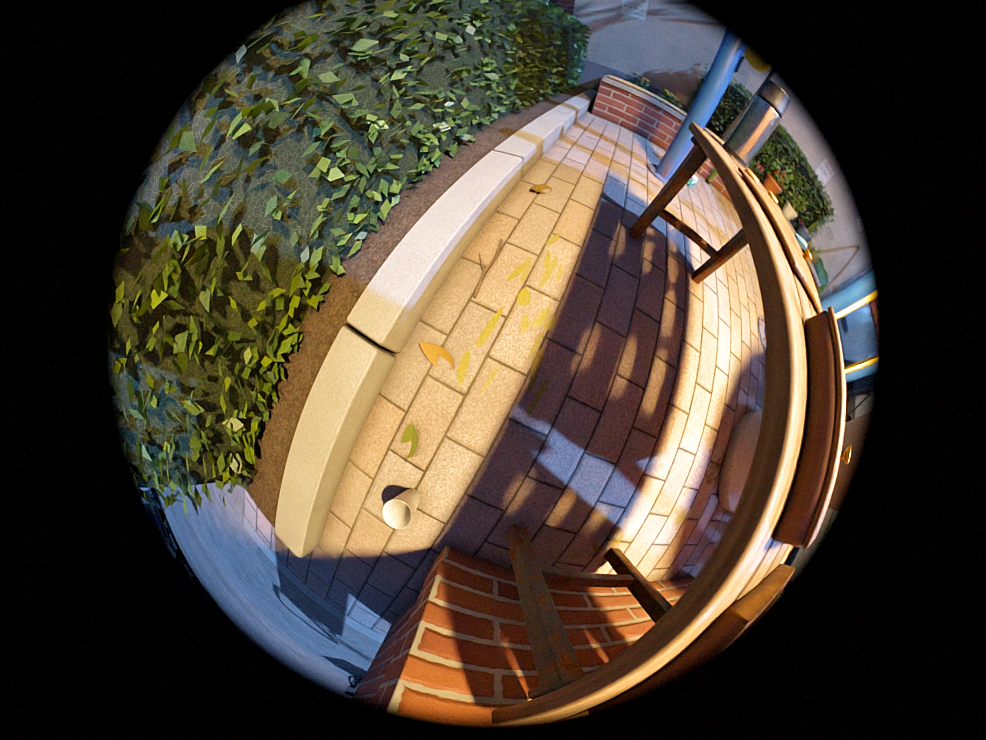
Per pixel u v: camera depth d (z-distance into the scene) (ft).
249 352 0.841
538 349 1.605
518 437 1.437
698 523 1.077
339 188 1.058
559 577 0.727
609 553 1.083
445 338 1.623
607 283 1.765
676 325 1.669
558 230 1.913
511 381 1.542
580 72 2.869
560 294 1.726
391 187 1.483
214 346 0.564
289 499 0.920
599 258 1.836
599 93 2.485
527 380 1.544
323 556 1.004
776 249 0.250
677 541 1.050
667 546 1.051
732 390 1.473
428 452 1.399
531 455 1.401
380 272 1.410
